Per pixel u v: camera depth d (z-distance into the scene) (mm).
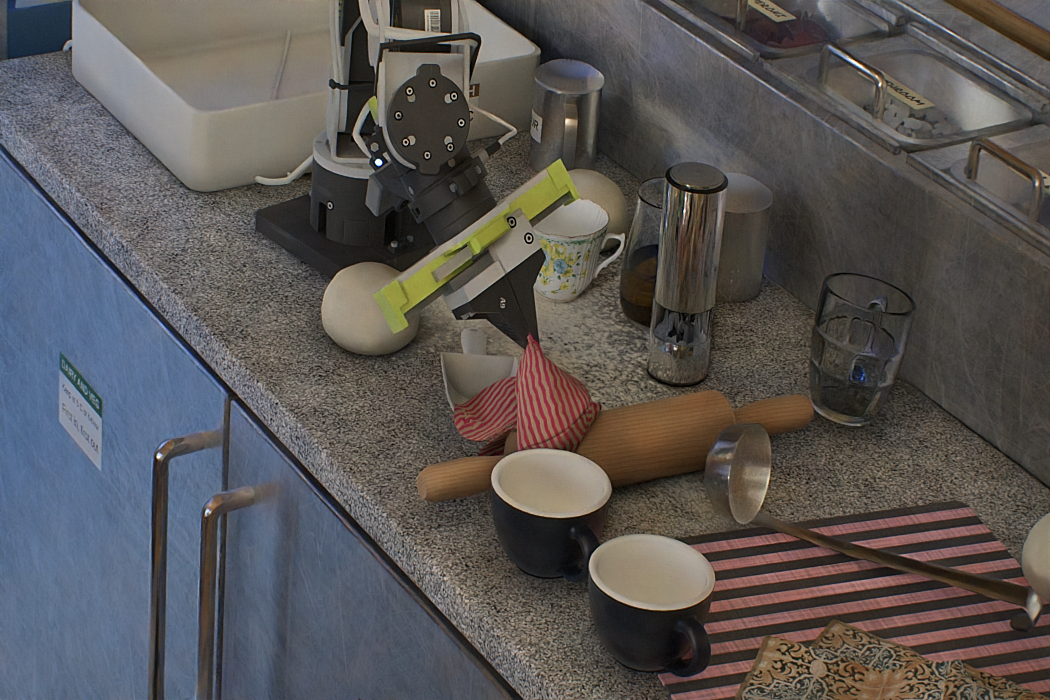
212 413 2338
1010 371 2237
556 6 2738
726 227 2421
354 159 2418
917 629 2017
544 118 2628
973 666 1982
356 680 2181
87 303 2542
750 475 2144
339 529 2163
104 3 2743
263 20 2859
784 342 2395
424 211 2072
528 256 2094
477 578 2027
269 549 2283
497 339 2352
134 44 2781
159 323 2408
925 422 2294
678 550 1964
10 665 2895
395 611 2102
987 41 2508
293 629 2268
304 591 2237
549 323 2384
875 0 2591
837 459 2227
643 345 2367
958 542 2128
